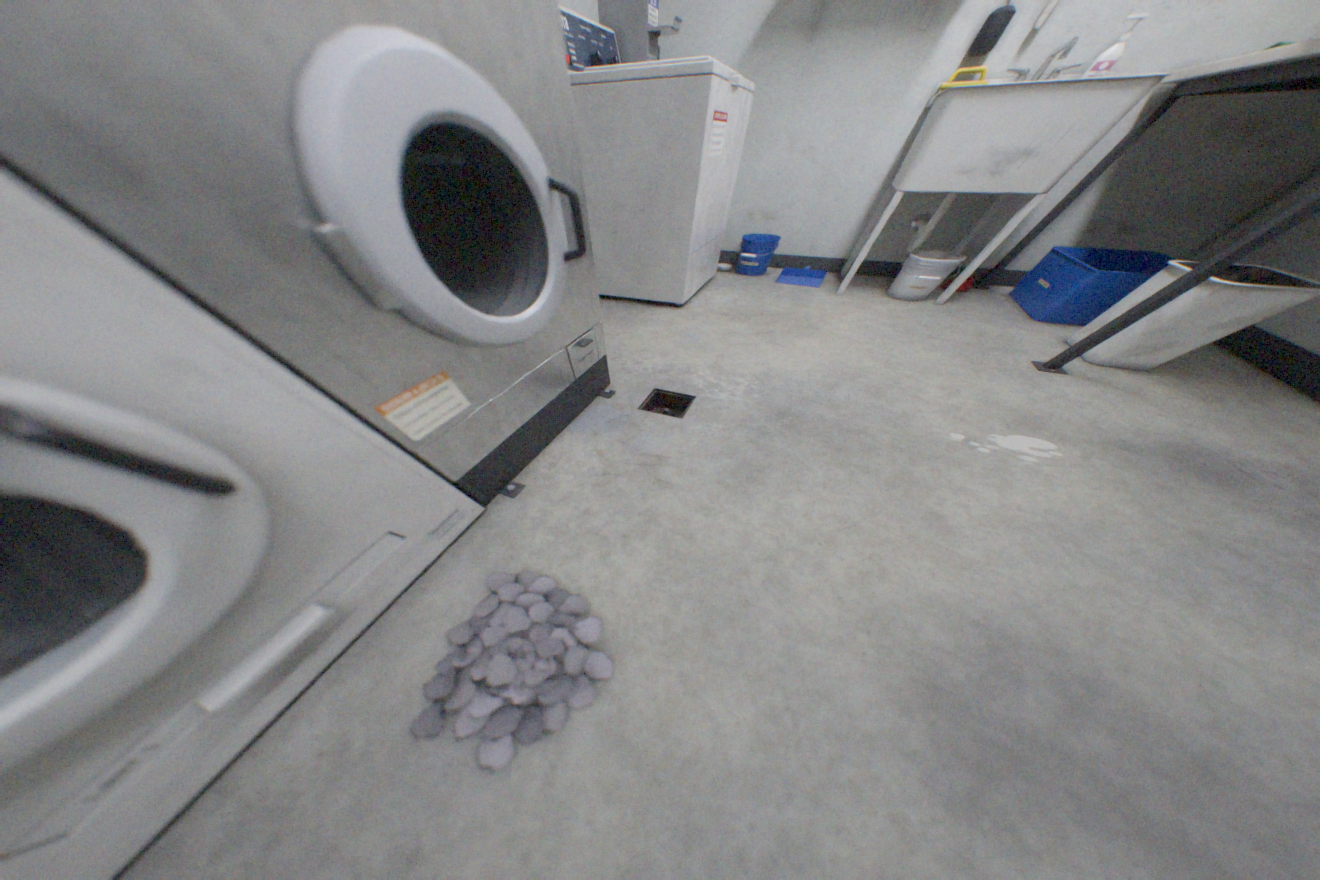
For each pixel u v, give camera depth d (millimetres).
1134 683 486
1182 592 581
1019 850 373
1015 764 425
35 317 198
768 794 409
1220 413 951
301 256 306
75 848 317
